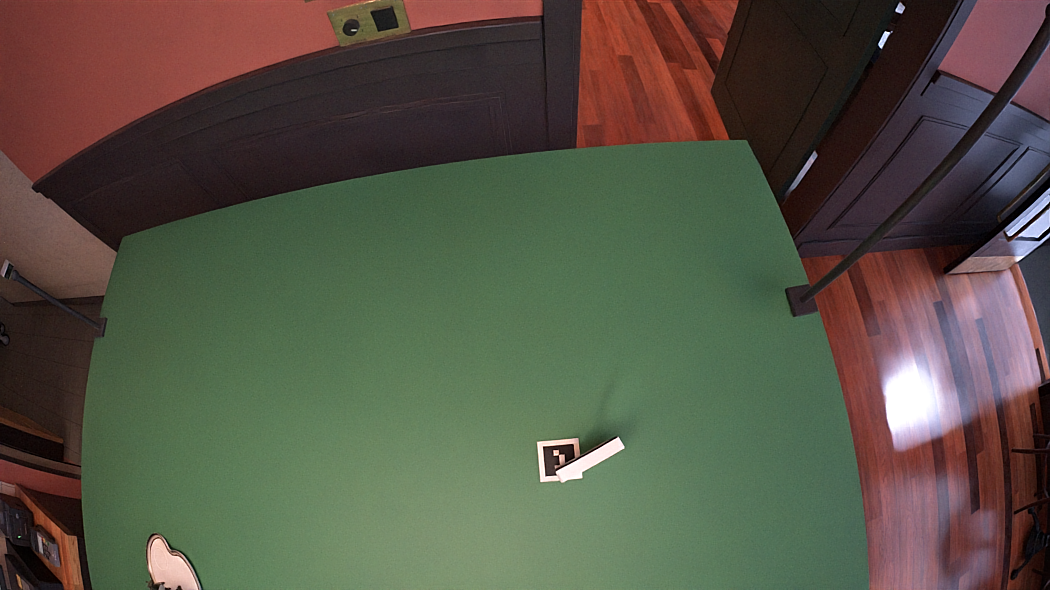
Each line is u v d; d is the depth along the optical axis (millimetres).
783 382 640
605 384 660
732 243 771
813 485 550
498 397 656
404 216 826
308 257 791
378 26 668
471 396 658
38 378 1438
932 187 353
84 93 552
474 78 832
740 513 545
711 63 2387
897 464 1233
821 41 1094
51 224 948
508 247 783
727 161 868
